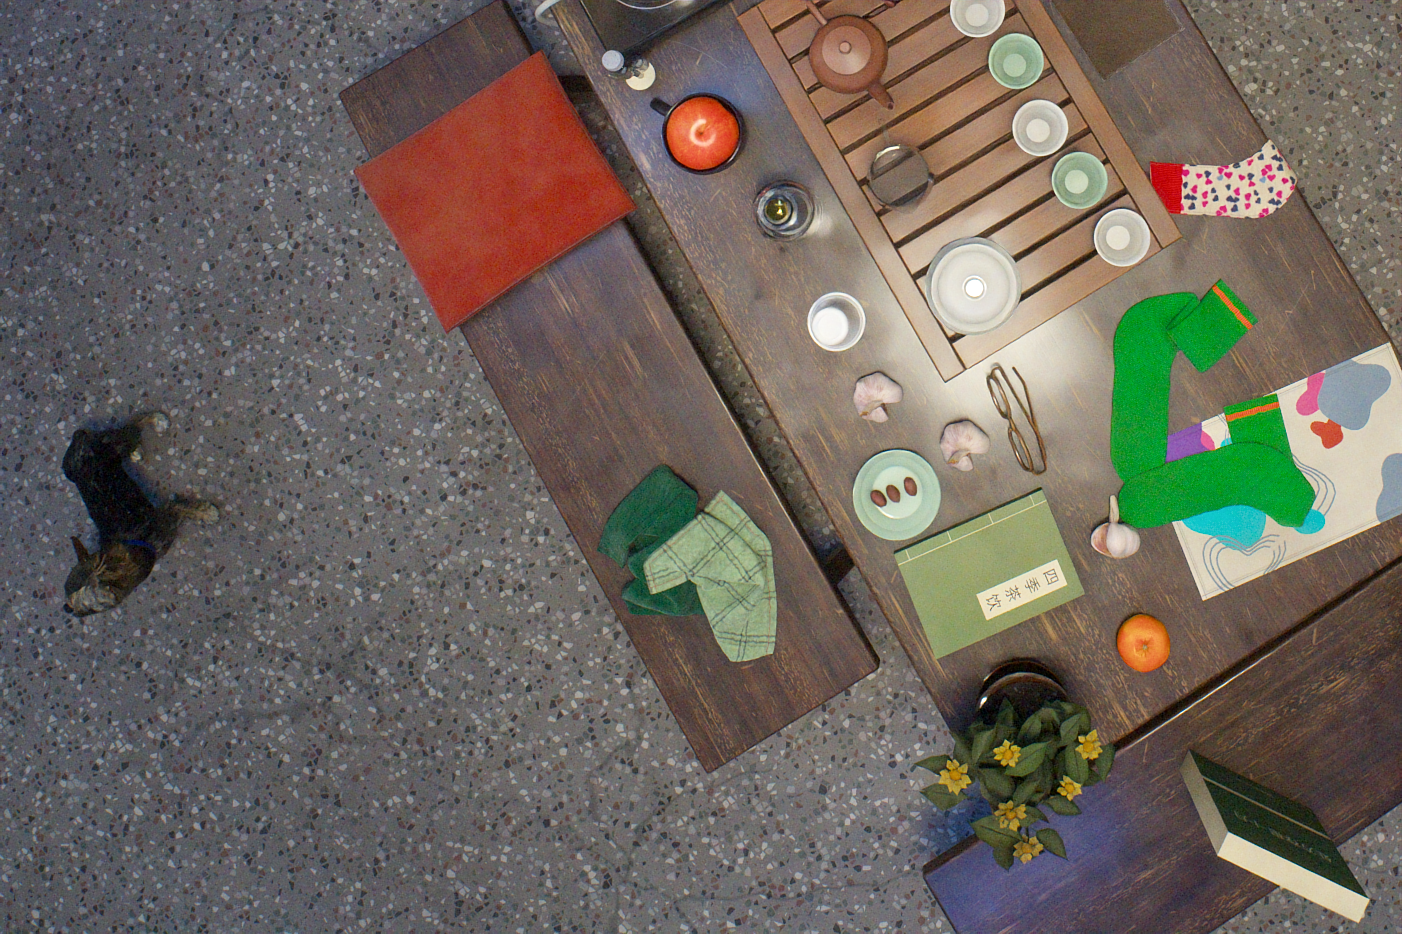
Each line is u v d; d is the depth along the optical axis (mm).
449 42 1892
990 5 1562
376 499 2198
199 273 2261
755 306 1570
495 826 2105
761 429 2232
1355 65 2363
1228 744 1736
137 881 2072
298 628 2156
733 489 1787
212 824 2093
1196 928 1691
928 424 1548
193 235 2273
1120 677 1499
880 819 2120
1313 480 1542
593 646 2162
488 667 2152
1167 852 1709
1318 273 1588
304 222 2281
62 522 2178
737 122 1592
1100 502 1535
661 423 1801
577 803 2115
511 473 2211
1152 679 1499
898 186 1537
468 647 2157
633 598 1719
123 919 2060
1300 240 1594
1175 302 1575
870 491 1528
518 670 2152
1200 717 1742
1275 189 1603
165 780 2104
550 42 2347
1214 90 1626
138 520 1988
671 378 1813
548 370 1812
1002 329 1510
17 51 2326
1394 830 2127
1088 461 1544
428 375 2238
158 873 2076
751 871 2101
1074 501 1535
